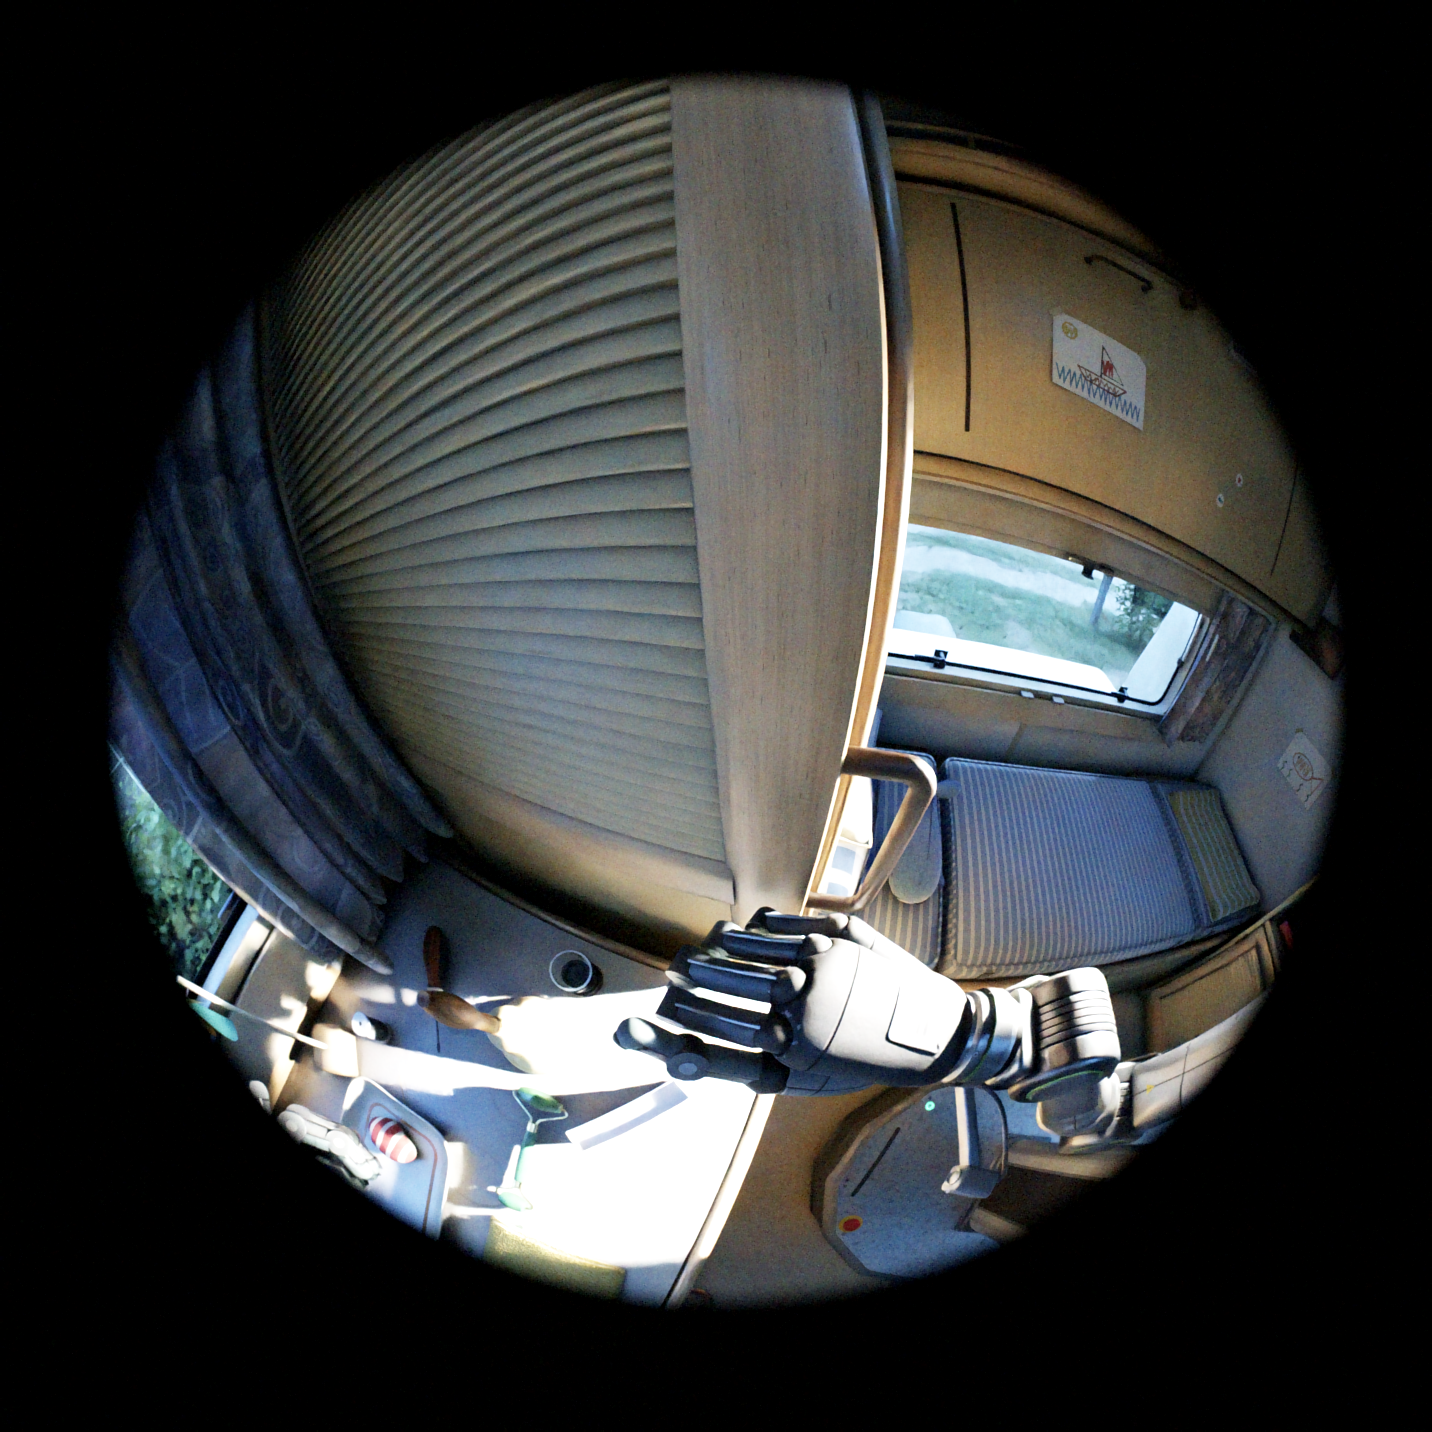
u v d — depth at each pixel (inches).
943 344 14.53
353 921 8.39
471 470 4.31
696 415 3.26
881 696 38.52
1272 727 12.63
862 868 22.52
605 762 7.58
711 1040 9.52
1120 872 20.95
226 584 4.18
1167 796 24.97
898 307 3.03
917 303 13.24
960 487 24.55
